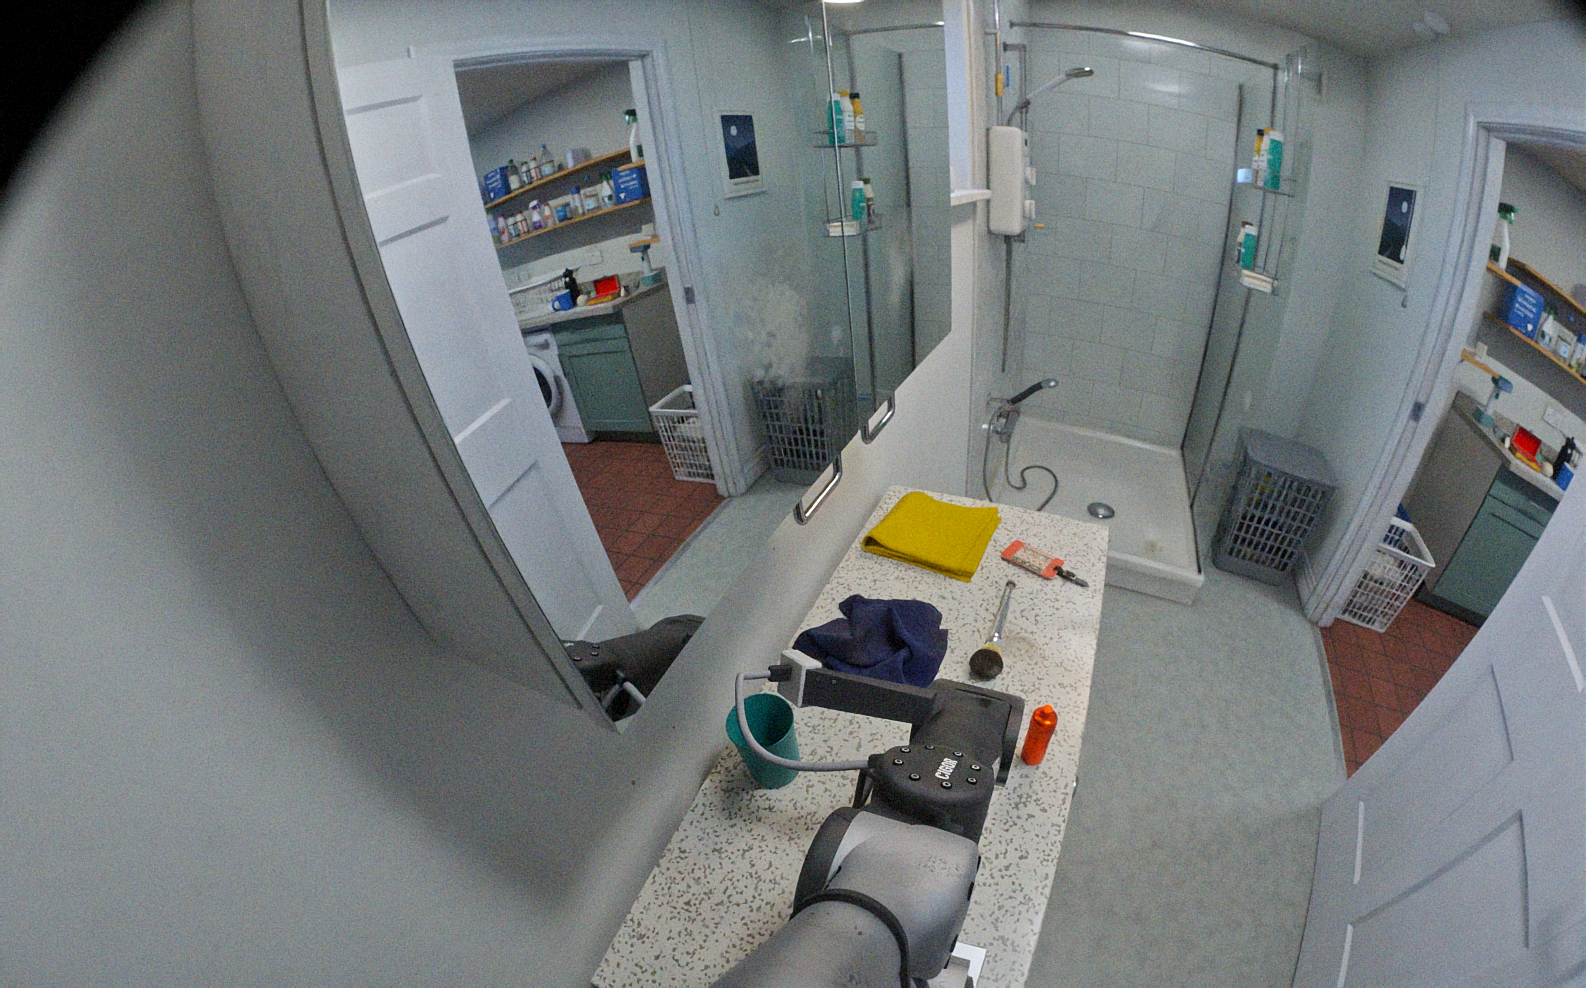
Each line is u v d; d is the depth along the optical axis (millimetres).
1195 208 1587
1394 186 861
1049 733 557
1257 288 1129
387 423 139
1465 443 1442
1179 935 1181
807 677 423
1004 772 420
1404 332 1074
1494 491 1279
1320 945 990
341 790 234
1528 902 383
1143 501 2190
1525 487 1161
